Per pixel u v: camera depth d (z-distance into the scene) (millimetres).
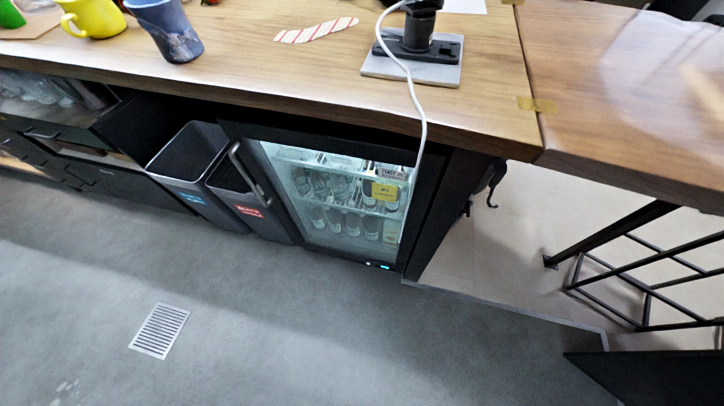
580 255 1205
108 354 1051
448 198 575
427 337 1061
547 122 387
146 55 533
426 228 721
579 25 567
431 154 468
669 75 450
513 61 488
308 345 1054
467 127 385
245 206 983
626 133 370
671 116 389
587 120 388
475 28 570
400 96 432
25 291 1206
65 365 1033
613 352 808
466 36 550
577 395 943
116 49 551
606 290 1152
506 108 408
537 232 1322
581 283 1074
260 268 1245
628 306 1112
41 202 1501
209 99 504
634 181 347
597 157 345
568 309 1110
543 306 1119
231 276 1225
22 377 1013
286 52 527
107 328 1107
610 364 838
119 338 1084
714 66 463
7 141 1048
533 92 438
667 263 1215
